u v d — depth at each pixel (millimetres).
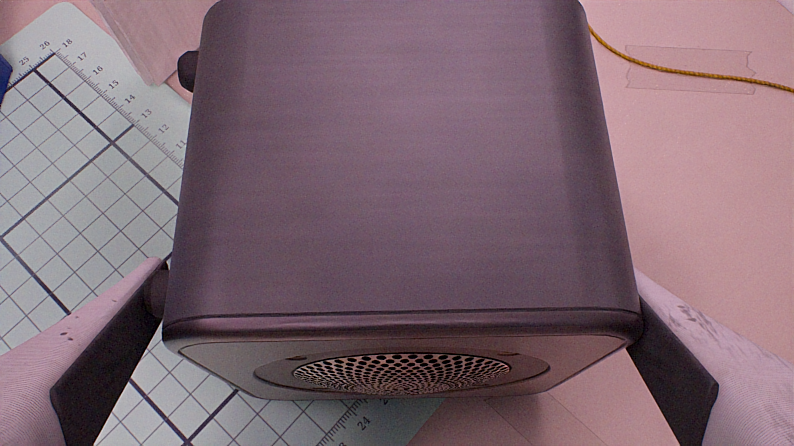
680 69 225
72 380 89
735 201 205
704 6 235
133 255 202
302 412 181
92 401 94
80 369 91
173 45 220
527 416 181
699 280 195
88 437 93
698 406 89
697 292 194
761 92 220
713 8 235
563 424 180
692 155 212
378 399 182
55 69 231
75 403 89
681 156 212
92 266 201
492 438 179
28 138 220
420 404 181
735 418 82
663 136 215
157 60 217
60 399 85
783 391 82
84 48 234
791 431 75
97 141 218
